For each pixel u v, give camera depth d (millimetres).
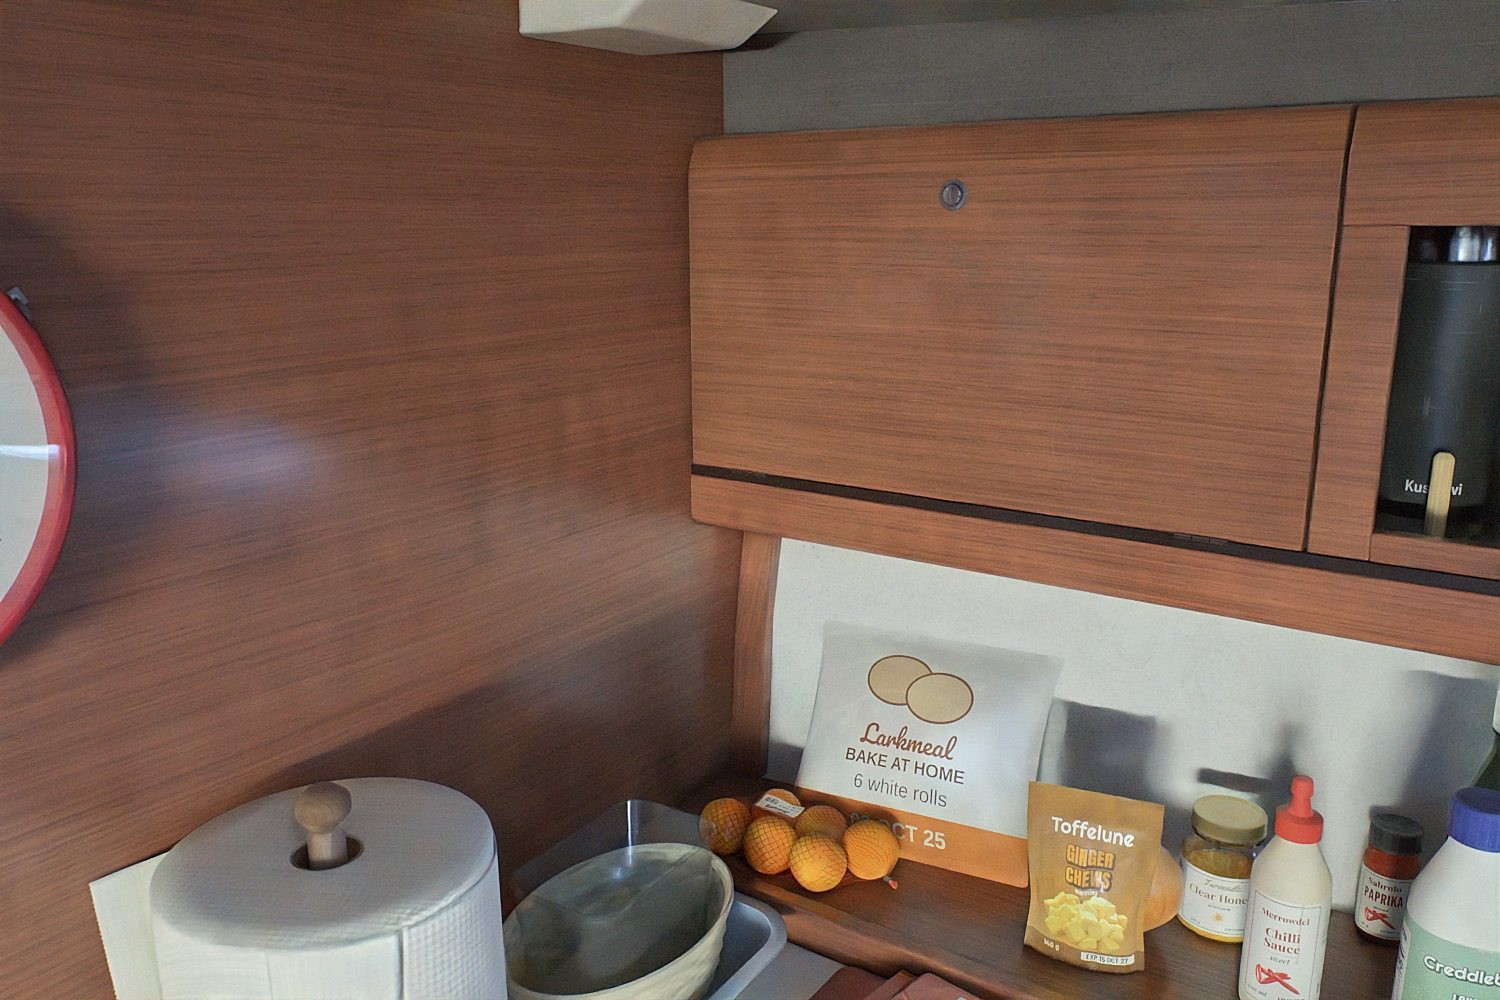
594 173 995
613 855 1034
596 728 1094
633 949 1012
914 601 1175
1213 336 849
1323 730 1013
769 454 1099
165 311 707
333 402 813
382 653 876
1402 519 891
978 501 984
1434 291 849
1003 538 978
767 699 1258
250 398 760
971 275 948
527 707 1014
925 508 1016
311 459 804
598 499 1054
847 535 1067
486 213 903
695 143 1091
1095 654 1096
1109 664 1091
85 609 690
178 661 743
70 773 695
